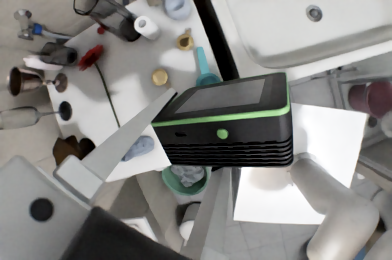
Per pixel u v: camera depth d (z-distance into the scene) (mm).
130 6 478
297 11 536
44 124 570
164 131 127
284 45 562
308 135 521
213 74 445
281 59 564
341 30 522
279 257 1483
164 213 1232
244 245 1502
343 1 501
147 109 108
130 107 528
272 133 96
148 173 1222
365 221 233
